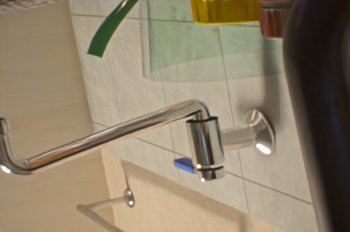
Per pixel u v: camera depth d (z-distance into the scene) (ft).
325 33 1.005
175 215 4.786
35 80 5.490
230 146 3.535
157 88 4.499
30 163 3.288
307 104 1.031
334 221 1.054
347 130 1.028
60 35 5.506
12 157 3.263
